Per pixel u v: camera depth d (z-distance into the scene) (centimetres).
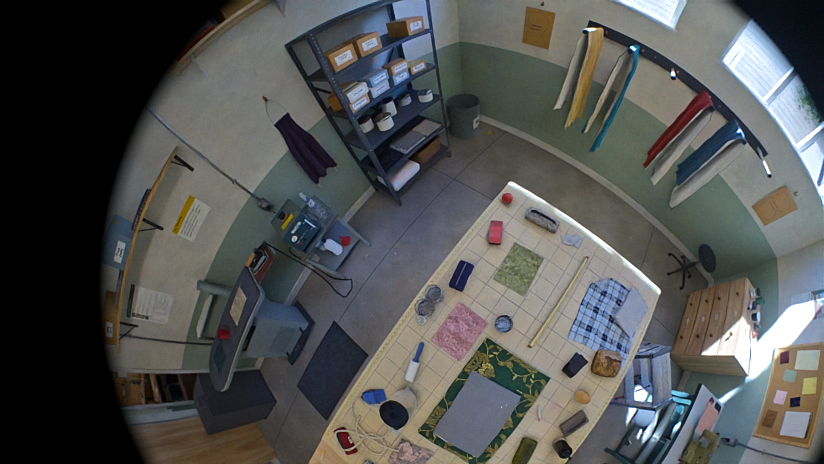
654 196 185.8
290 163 113.3
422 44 120.5
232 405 103.9
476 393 93.9
